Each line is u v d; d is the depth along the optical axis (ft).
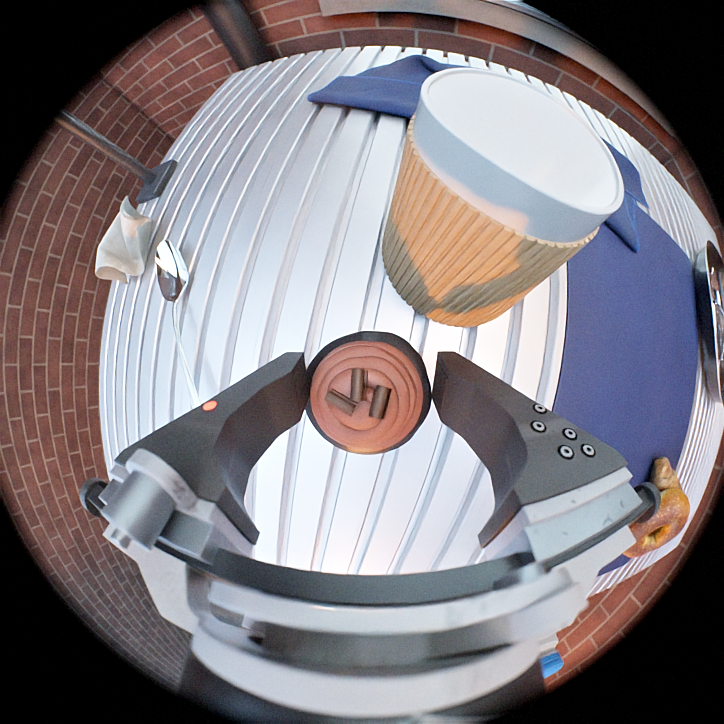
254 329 0.525
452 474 0.463
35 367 1.047
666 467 0.262
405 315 0.481
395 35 0.779
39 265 0.883
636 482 0.355
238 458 0.211
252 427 0.242
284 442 0.513
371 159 0.494
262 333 0.522
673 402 0.331
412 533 0.498
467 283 0.281
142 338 0.601
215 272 0.553
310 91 0.528
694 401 0.293
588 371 0.412
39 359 1.113
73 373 1.728
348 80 0.501
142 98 0.970
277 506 0.516
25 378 0.873
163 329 0.571
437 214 0.208
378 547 0.481
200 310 0.549
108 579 1.348
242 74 0.598
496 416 0.216
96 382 2.178
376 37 0.831
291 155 0.537
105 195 1.519
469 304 0.338
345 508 0.493
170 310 0.568
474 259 0.228
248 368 0.526
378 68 0.481
